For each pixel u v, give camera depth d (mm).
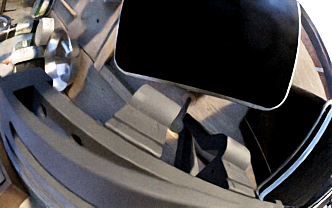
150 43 61
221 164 53
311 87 135
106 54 202
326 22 66
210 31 51
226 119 198
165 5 52
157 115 52
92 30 209
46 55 224
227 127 202
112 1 178
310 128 58
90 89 258
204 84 61
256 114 153
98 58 210
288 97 99
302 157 57
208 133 79
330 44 84
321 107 52
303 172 57
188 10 50
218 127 206
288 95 100
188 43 56
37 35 219
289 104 94
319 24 84
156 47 61
